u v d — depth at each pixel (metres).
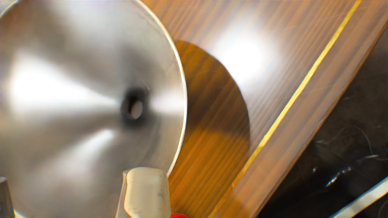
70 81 0.310
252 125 0.342
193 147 0.352
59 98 0.308
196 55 0.354
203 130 0.351
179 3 0.358
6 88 0.279
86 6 0.262
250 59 0.344
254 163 0.340
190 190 0.352
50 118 0.302
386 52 1.021
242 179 0.342
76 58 0.301
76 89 0.315
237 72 0.346
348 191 1.033
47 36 0.280
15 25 0.265
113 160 0.297
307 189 1.056
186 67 0.355
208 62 0.351
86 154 0.303
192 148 0.352
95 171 0.289
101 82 0.325
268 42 0.341
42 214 0.253
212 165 0.348
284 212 1.067
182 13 0.358
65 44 0.289
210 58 0.351
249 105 0.343
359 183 1.027
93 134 0.319
